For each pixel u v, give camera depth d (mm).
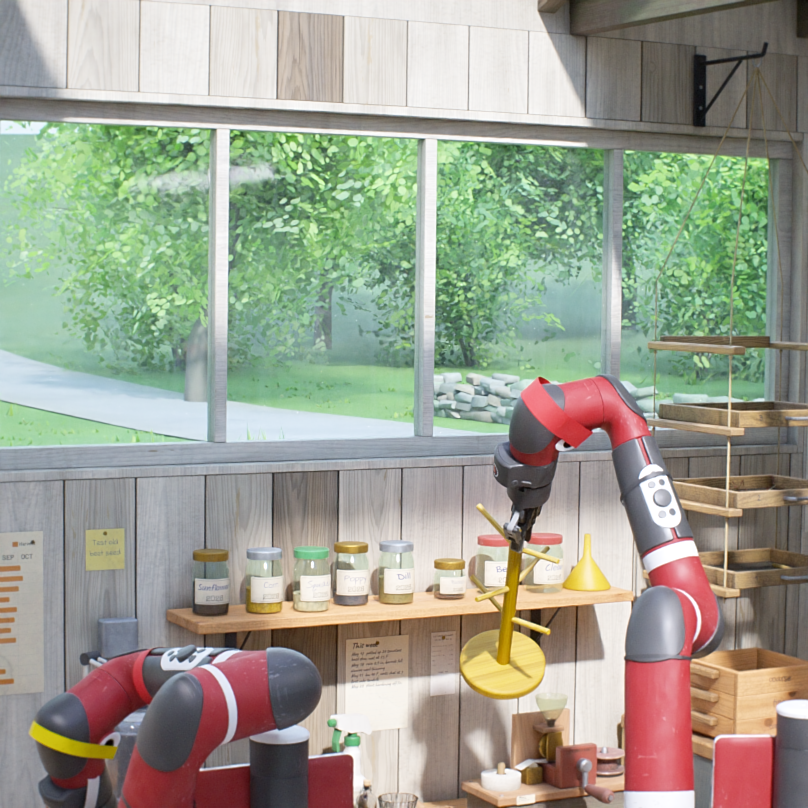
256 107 3722
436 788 3995
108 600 3643
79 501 3605
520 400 3192
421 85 3882
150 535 3674
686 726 2932
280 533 3799
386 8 3836
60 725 2760
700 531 4264
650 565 3151
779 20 4285
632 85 4114
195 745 2444
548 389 3191
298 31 3752
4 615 3549
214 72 3677
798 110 4323
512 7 3968
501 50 3962
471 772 4031
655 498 3151
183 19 3642
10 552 3548
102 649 3613
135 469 3652
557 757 3795
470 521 3994
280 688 2503
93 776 2821
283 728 2536
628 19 3838
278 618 3621
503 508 4028
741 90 4247
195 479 3710
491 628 4032
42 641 3586
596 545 4140
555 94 4027
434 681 3976
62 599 3601
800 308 4357
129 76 3600
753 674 3860
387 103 3850
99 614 3636
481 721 4035
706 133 4209
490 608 3830
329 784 2719
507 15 3964
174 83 3642
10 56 3492
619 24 3870
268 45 3725
